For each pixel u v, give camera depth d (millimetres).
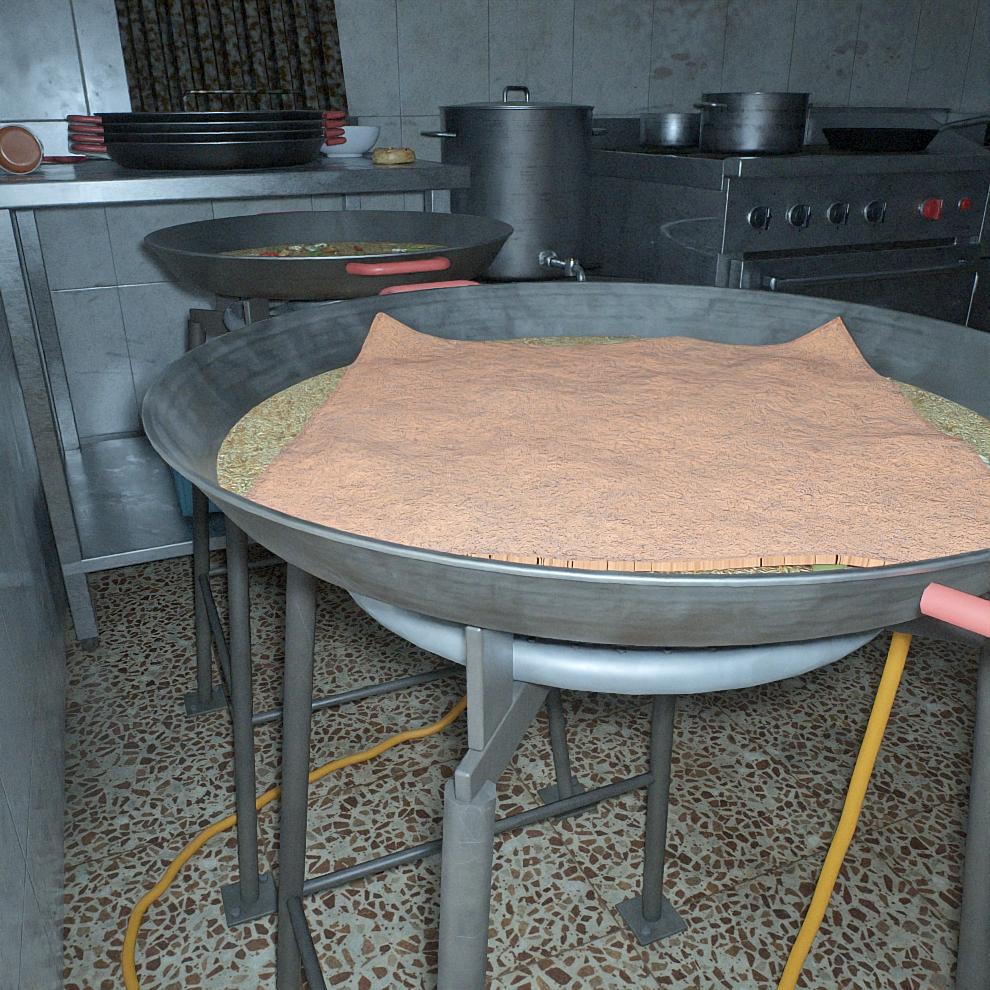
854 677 1671
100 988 1081
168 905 1196
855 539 401
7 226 1438
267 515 348
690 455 504
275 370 648
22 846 996
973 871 583
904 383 657
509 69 2386
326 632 1823
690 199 2042
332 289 986
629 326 792
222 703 1596
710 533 411
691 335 777
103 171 1579
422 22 2255
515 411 570
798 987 1080
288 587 713
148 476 2067
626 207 2292
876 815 1344
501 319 787
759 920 1171
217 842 1300
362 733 1528
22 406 1752
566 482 457
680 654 428
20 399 1739
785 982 899
